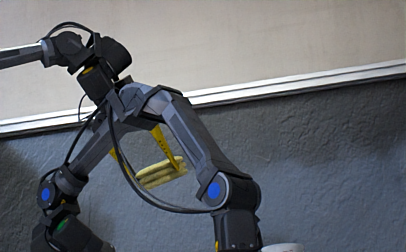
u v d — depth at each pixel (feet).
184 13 10.925
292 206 9.649
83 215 10.207
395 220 9.338
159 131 7.174
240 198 5.933
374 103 9.759
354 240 9.381
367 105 9.772
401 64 9.685
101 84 7.053
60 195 6.968
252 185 6.035
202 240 9.782
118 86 7.272
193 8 10.914
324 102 9.901
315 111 9.896
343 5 10.434
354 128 9.732
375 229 9.361
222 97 10.073
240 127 10.055
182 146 6.262
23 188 10.488
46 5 11.454
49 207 6.985
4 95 11.226
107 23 11.154
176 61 10.765
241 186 5.955
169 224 9.927
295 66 10.365
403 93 9.712
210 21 10.805
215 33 10.743
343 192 9.558
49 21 11.374
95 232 10.111
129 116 6.600
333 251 9.401
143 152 10.253
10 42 11.429
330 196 9.580
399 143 9.564
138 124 6.689
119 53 7.133
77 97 10.960
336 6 10.452
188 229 9.857
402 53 10.086
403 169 9.473
